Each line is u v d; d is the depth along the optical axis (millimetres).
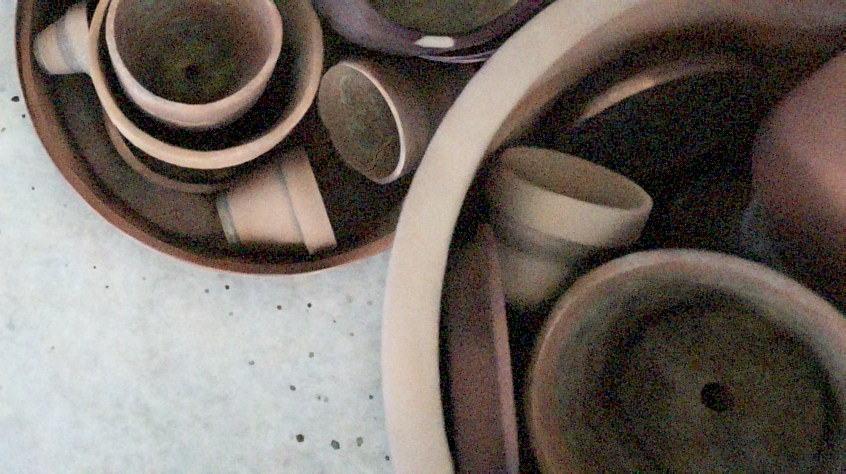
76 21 689
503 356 420
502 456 414
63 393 686
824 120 428
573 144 565
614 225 450
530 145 567
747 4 486
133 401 683
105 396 684
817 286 458
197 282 707
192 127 603
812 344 442
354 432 671
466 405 426
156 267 711
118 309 703
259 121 681
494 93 432
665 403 506
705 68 482
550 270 470
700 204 536
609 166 585
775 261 472
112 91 618
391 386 399
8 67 765
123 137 731
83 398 685
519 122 507
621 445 493
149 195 727
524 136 541
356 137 723
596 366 499
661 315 513
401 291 408
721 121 554
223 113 581
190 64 678
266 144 586
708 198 535
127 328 699
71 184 679
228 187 688
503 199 475
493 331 427
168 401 682
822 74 450
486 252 459
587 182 511
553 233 456
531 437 447
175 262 712
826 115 427
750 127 576
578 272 467
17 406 685
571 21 441
